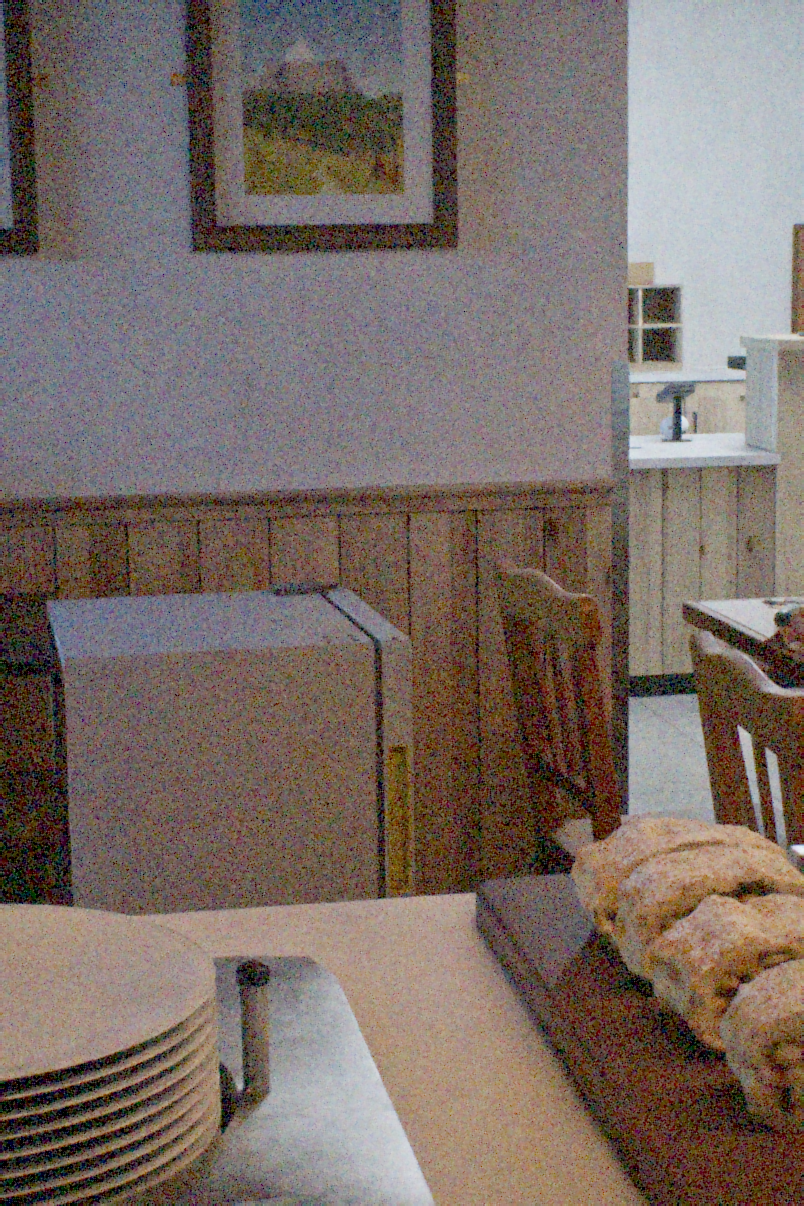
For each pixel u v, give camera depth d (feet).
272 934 3.118
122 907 8.900
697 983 2.414
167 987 2.431
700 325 28.467
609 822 9.817
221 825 8.934
